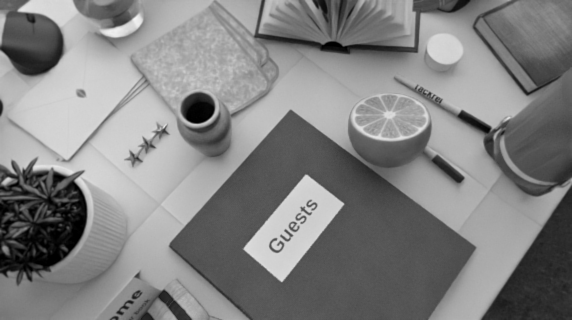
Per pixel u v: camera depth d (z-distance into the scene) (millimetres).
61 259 439
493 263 521
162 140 578
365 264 504
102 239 470
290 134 558
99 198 476
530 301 1206
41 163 570
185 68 603
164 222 542
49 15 646
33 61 592
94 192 470
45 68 605
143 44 627
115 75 604
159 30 635
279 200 530
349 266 504
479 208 543
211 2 650
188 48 613
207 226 521
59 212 398
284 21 573
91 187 469
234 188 536
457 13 637
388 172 560
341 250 510
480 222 537
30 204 374
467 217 539
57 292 516
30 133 577
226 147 556
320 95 597
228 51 611
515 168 473
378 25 552
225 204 529
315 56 617
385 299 491
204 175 561
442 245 510
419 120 500
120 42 629
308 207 527
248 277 501
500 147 488
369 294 493
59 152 568
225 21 630
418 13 605
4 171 528
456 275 499
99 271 508
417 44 589
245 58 607
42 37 605
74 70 608
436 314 503
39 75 613
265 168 544
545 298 1208
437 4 628
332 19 554
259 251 510
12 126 588
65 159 571
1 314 509
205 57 608
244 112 590
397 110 518
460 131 577
